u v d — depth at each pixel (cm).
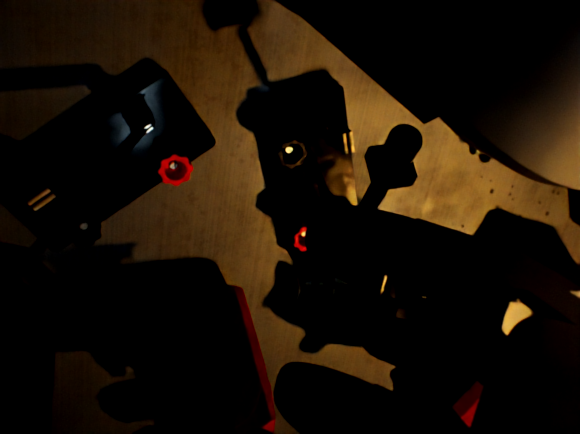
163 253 36.4
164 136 31.9
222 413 12.2
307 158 35.3
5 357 29.6
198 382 13.0
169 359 14.0
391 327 41.7
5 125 30.1
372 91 35.9
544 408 9.5
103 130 30.7
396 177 27.4
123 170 32.1
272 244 38.7
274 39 32.5
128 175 32.3
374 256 17.1
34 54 29.1
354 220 17.7
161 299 35.6
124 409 41.1
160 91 30.7
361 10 10.0
